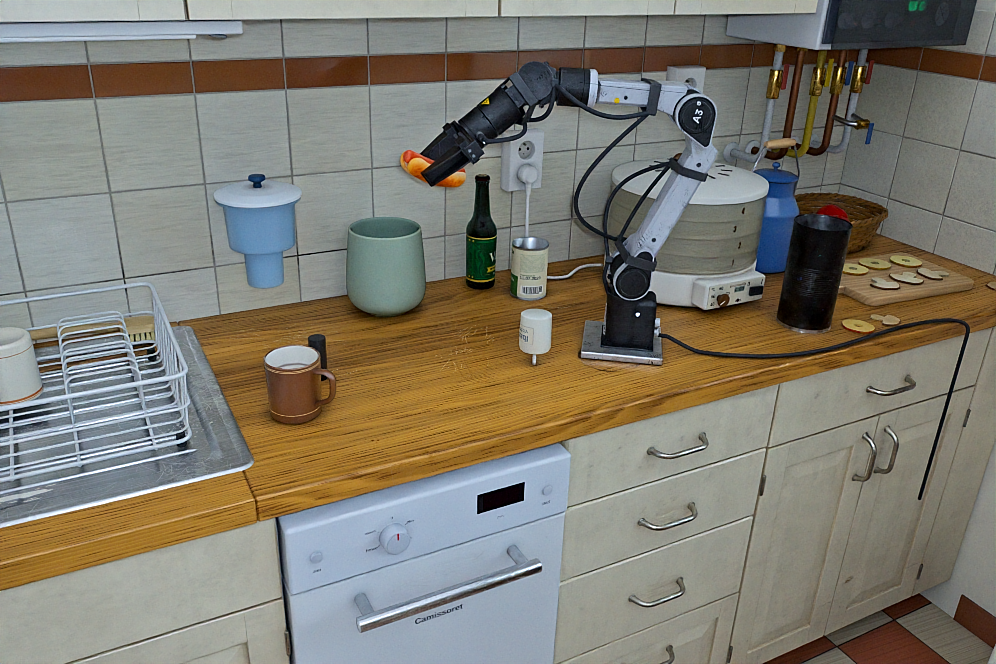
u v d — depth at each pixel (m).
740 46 1.902
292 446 1.179
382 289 1.528
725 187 1.606
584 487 1.378
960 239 1.955
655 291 1.665
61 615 1.032
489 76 1.646
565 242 1.886
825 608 1.899
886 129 2.077
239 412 1.258
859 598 1.965
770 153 1.968
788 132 1.912
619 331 1.460
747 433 1.522
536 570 1.279
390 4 1.192
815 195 2.147
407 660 1.312
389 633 1.272
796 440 1.604
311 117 1.516
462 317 1.597
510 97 1.287
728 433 1.497
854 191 2.191
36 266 1.400
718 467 1.521
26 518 1.014
